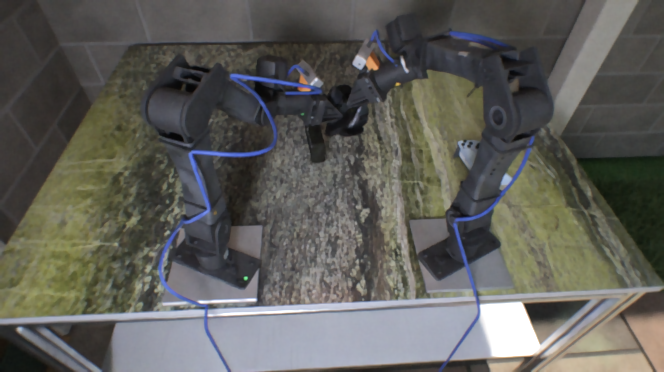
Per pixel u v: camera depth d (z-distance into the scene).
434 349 1.282
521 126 0.573
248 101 0.730
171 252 0.867
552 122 1.820
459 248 0.818
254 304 0.787
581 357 1.505
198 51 1.482
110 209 0.948
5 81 1.274
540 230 0.930
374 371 1.462
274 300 0.794
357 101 0.950
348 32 1.619
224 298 0.784
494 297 0.817
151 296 0.794
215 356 1.253
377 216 0.949
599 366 1.482
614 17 1.454
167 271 0.835
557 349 1.130
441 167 1.072
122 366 1.226
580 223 0.947
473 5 1.570
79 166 1.047
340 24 1.591
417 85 1.350
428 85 1.352
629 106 2.018
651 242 1.859
